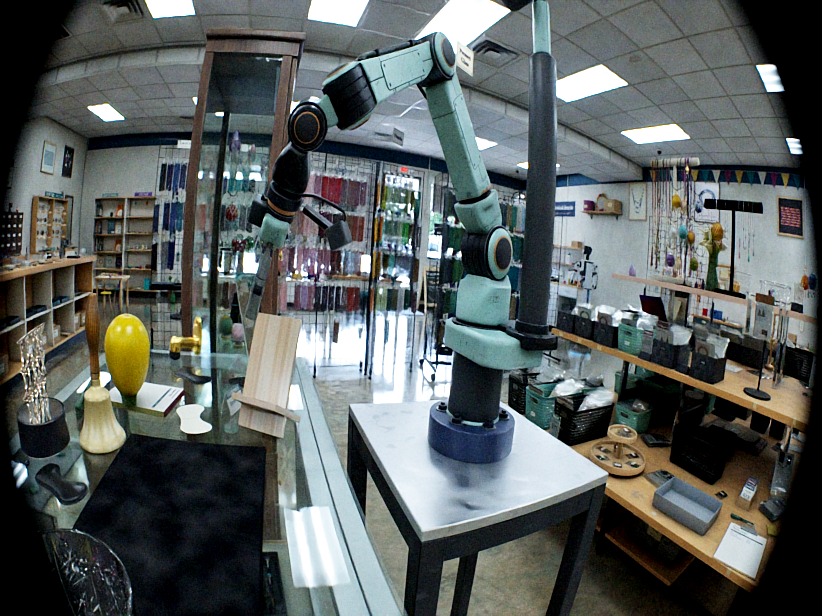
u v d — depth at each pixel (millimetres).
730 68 2246
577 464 650
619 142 5619
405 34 3743
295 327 554
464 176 626
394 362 5094
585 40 3100
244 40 1179
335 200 4032
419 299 9625
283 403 525
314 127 406
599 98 4280
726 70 2320
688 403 2014
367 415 811
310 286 4006
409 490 559
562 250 9020
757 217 3941
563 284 8387
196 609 208
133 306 6213
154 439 412
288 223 463
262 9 3150
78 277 3973
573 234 8635
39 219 4361
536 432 789
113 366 427
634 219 6785
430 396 4017
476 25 3380
